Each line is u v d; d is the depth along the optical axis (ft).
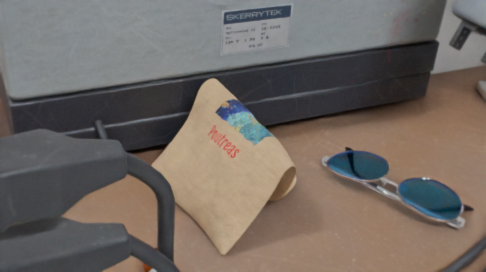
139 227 1.758
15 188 0.694
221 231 1.690
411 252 1.742
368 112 2.356
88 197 1.851
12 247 0.769
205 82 1.910
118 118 1.904
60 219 0.818
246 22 1.910
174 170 1.854
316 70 2.115
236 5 1.868
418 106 2.417
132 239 0.843
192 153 1.828
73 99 1.813
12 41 1.657
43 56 1.712
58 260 0.766
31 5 1.629
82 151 0.740
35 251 0.767
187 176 1.792
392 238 1.784
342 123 2.280
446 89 2.545
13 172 0.685
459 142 2.223
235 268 1.650
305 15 1.985
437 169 2.078
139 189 1.897
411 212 1.885
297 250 1.720
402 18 2.149
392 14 2.123
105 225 0.834
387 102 2.328
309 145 2.149
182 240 1.725
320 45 2.069
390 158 2.114
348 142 2.179
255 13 1.907
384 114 2.351
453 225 1.823
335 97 2.211
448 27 2.549
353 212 1.869
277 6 1.925
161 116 1.968
